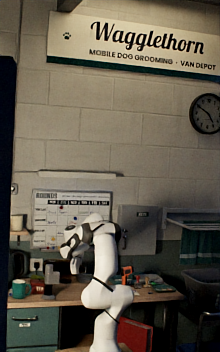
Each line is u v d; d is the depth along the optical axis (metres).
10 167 1.000
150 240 3.367
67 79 3.161
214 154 3.556
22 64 3.061
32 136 3.123
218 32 3.479
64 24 3.109
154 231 3.371
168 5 3.338
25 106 3.091
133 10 3.261
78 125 3.213
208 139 3.529
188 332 3.625
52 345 2.781
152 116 3.373
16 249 3.155
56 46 3.106
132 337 3.196
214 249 3.469
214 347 3.484
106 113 3.266
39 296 2.800
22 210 3.145
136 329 3.175
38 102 3.116
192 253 3.402
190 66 3.418
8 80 0.983
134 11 3.264
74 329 3.333
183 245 3.377
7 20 3.006
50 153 3.170
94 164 3.272
